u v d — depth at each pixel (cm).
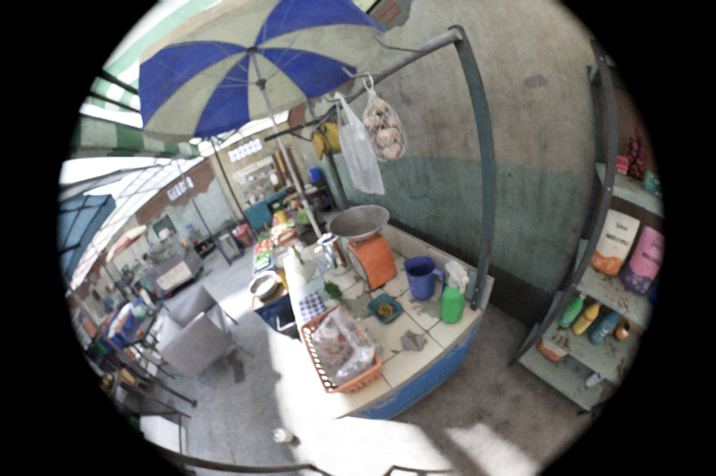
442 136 98.9
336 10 41.0
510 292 96.3
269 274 167.8
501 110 57.0
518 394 49.7
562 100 27.7
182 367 72.6
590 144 25.1
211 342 99.9
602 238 23.2
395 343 51.4
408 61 27.6
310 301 76.5
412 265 67.1
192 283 317.5
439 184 123.2
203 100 78.2
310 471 37.3
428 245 67.5
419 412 69.0
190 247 336.1
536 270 72.5
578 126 26.9
